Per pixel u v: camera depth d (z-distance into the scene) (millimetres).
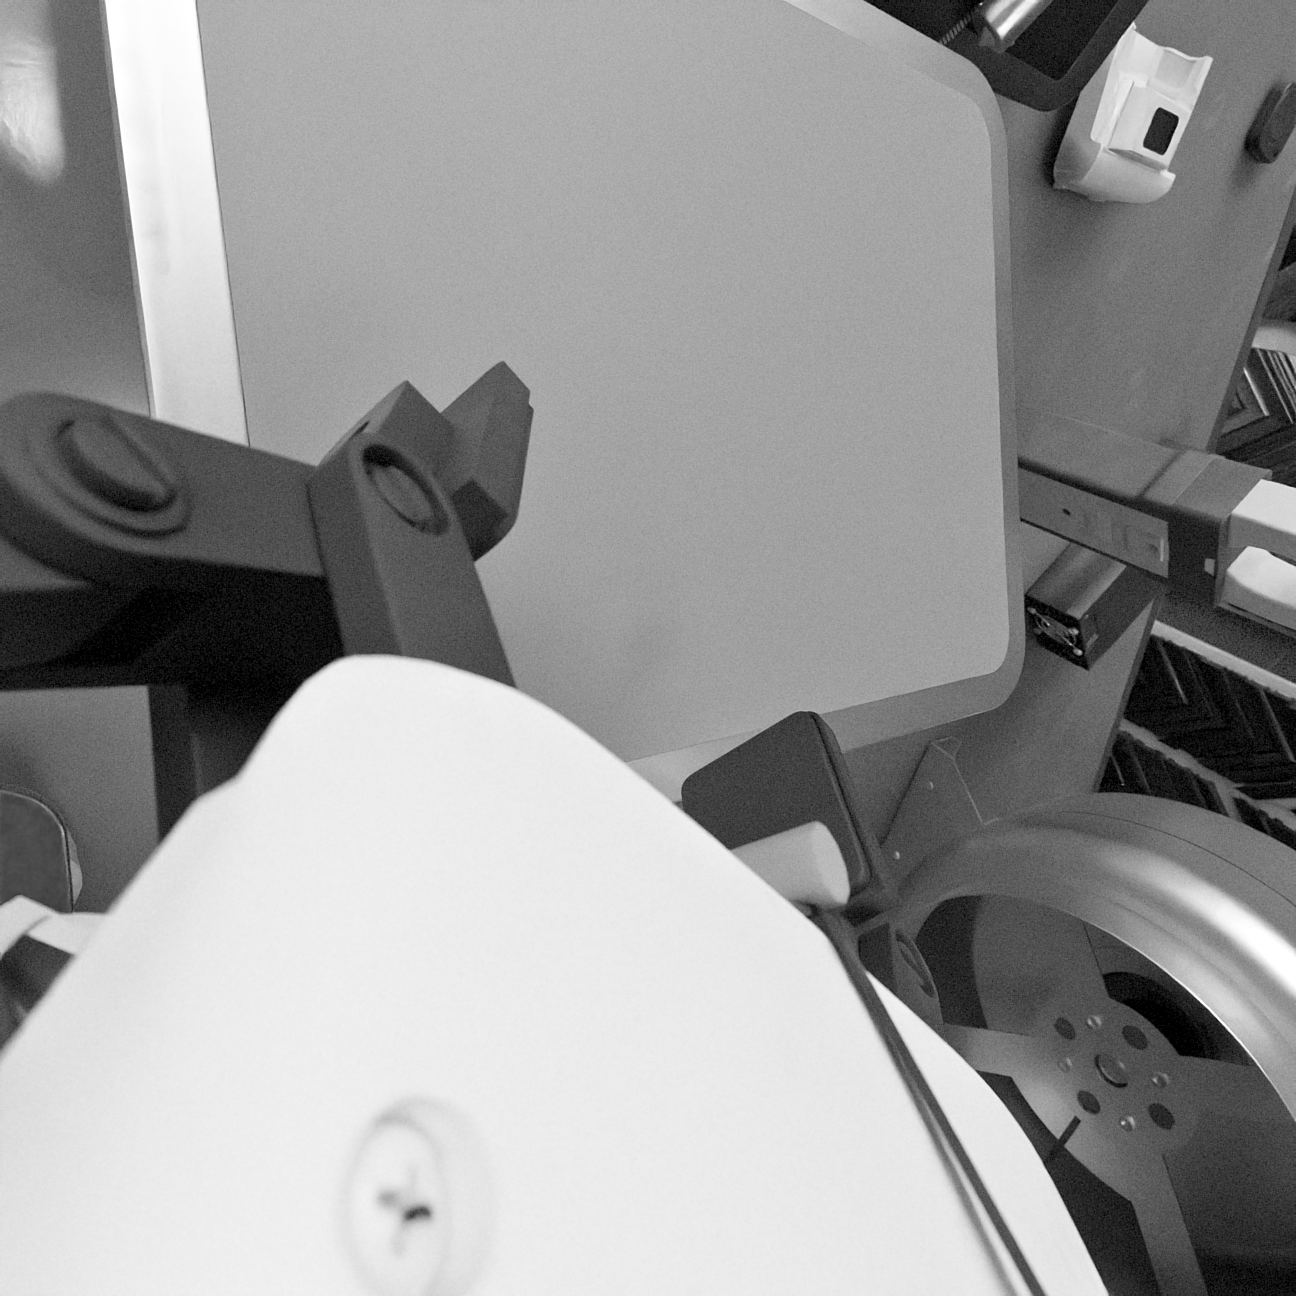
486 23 144
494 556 145
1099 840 457
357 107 131
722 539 179
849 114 204
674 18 170
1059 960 508
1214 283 506
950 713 234
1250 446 1562
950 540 232
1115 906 436
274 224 123
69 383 199
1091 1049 497
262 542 56
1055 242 396
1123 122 342
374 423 88
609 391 160
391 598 56
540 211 151
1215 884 420
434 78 139
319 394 127
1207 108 415
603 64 159
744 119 182
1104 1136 495
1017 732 689
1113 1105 489
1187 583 396
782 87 190
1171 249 459
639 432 165
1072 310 432
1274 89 437
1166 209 437
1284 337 1501
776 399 189
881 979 103
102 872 266
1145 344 494
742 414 182
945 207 229
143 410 210
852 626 206
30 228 182
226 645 62
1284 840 1664
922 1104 61
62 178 181
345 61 130
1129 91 338
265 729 69
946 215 230
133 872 272
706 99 176
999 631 248
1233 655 1694
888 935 111
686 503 172
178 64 117
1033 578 563
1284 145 459
